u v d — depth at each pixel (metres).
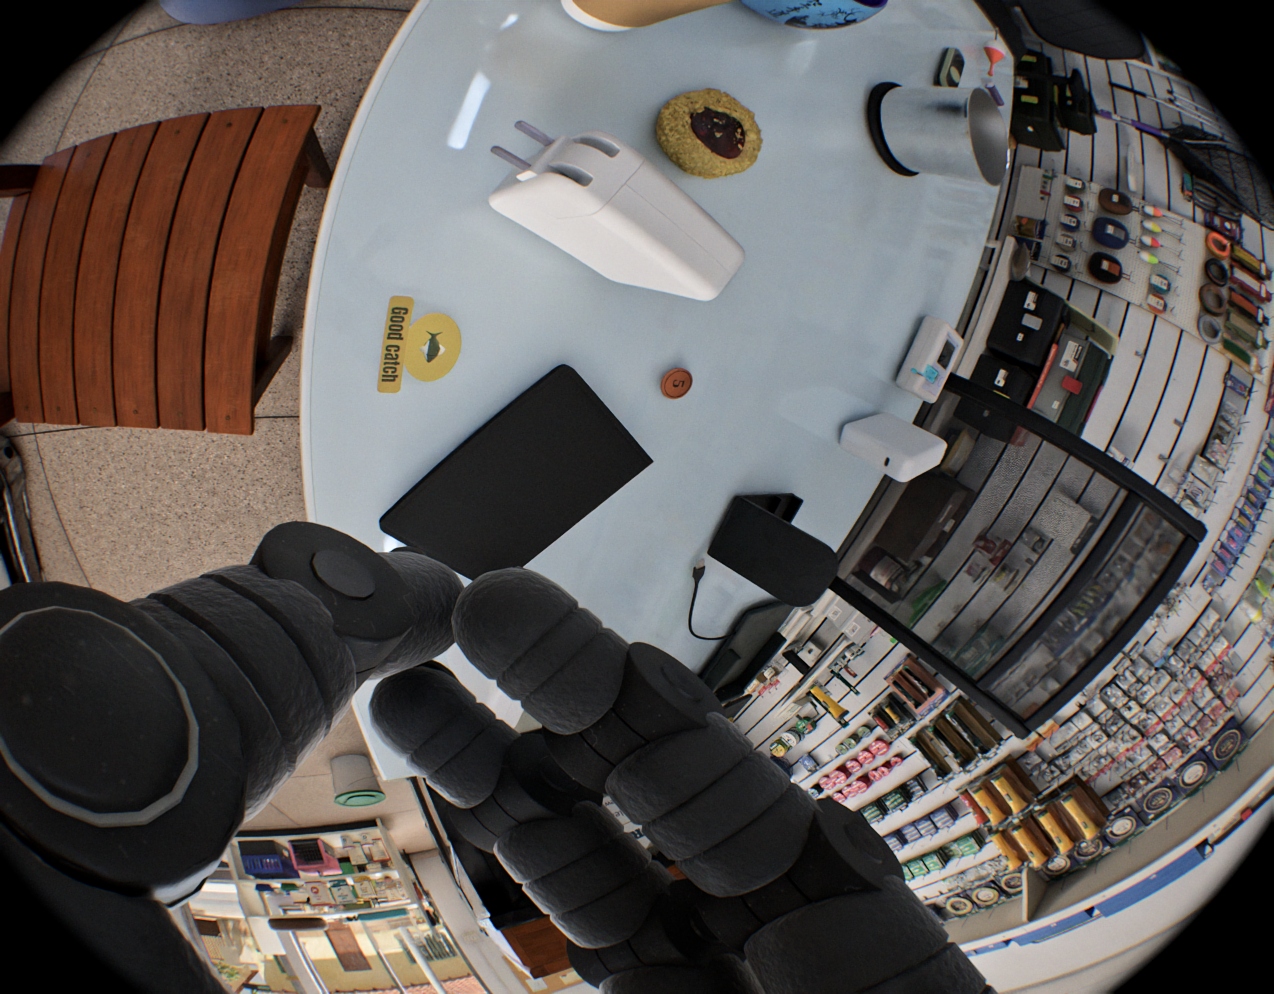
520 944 0.292
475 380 0.211
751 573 0.366
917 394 0.377
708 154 0.162
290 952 1.329
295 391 0.750
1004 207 0.954
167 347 0.287
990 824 1.004
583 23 0.100
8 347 0.126
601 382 0.247
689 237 0.127
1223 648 0.400
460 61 0.102
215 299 0.294
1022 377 0.921
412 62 0.094
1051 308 0.799
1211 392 0.480
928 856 1.125
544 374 0.227
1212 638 0.455
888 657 1.559
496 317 0.196
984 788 1.029
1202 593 0.532
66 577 0.550
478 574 0.270
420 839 2.765
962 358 1.043
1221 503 0.486
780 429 0.351
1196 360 0.507
